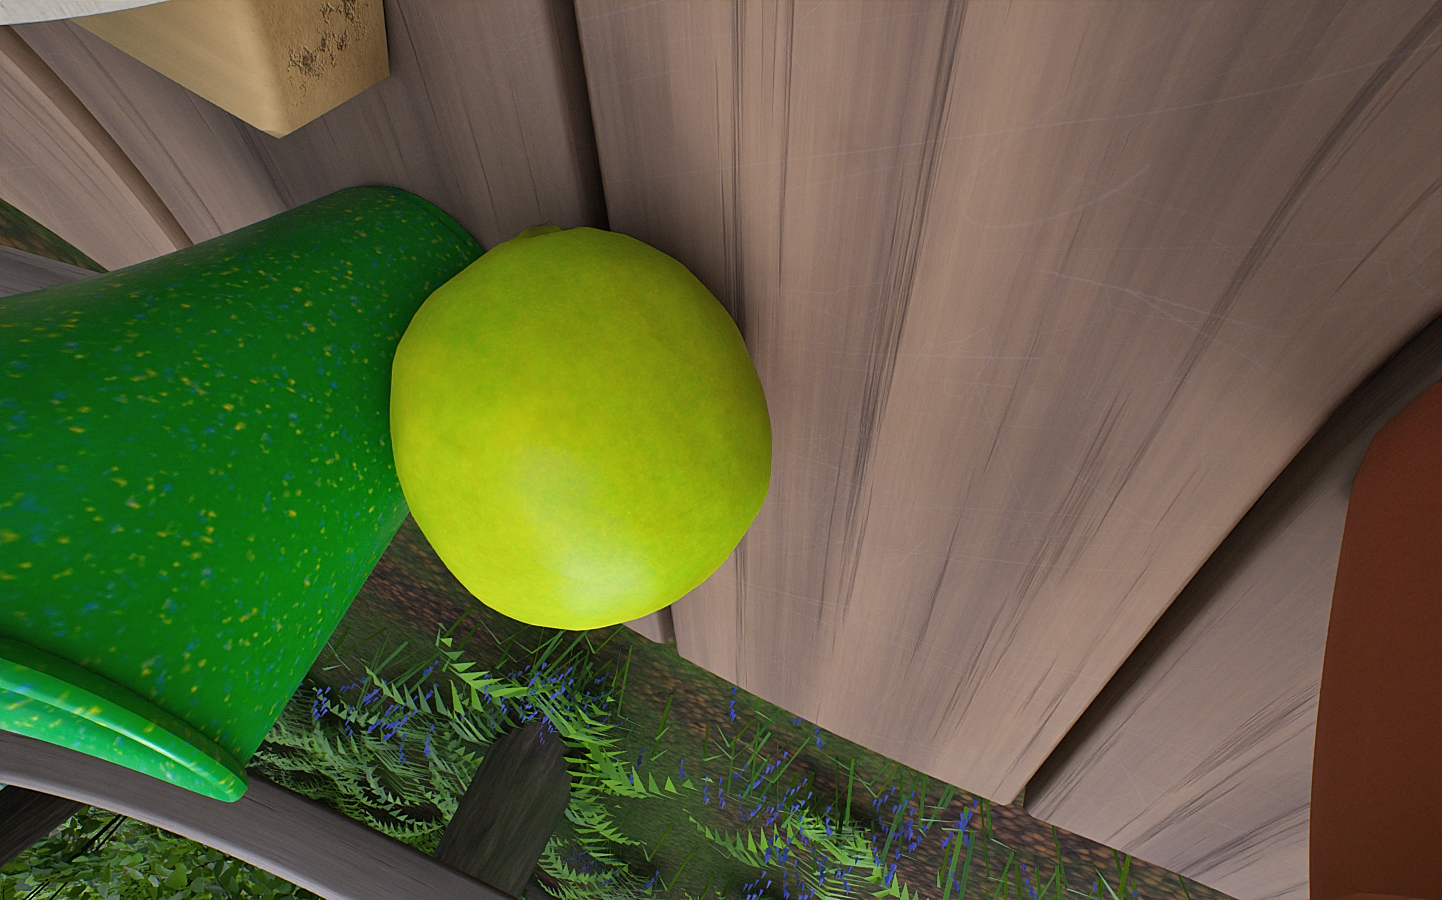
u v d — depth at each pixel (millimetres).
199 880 7411
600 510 109
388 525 141
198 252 132
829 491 178
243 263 130
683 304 119
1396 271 103
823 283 137
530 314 109
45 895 14799
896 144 114
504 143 142
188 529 105
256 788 483
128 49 120
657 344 113
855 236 127
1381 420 119
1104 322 121
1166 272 112
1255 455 128
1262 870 225
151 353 112
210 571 106
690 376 115
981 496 160
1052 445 143
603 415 108
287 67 116
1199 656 170
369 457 131
